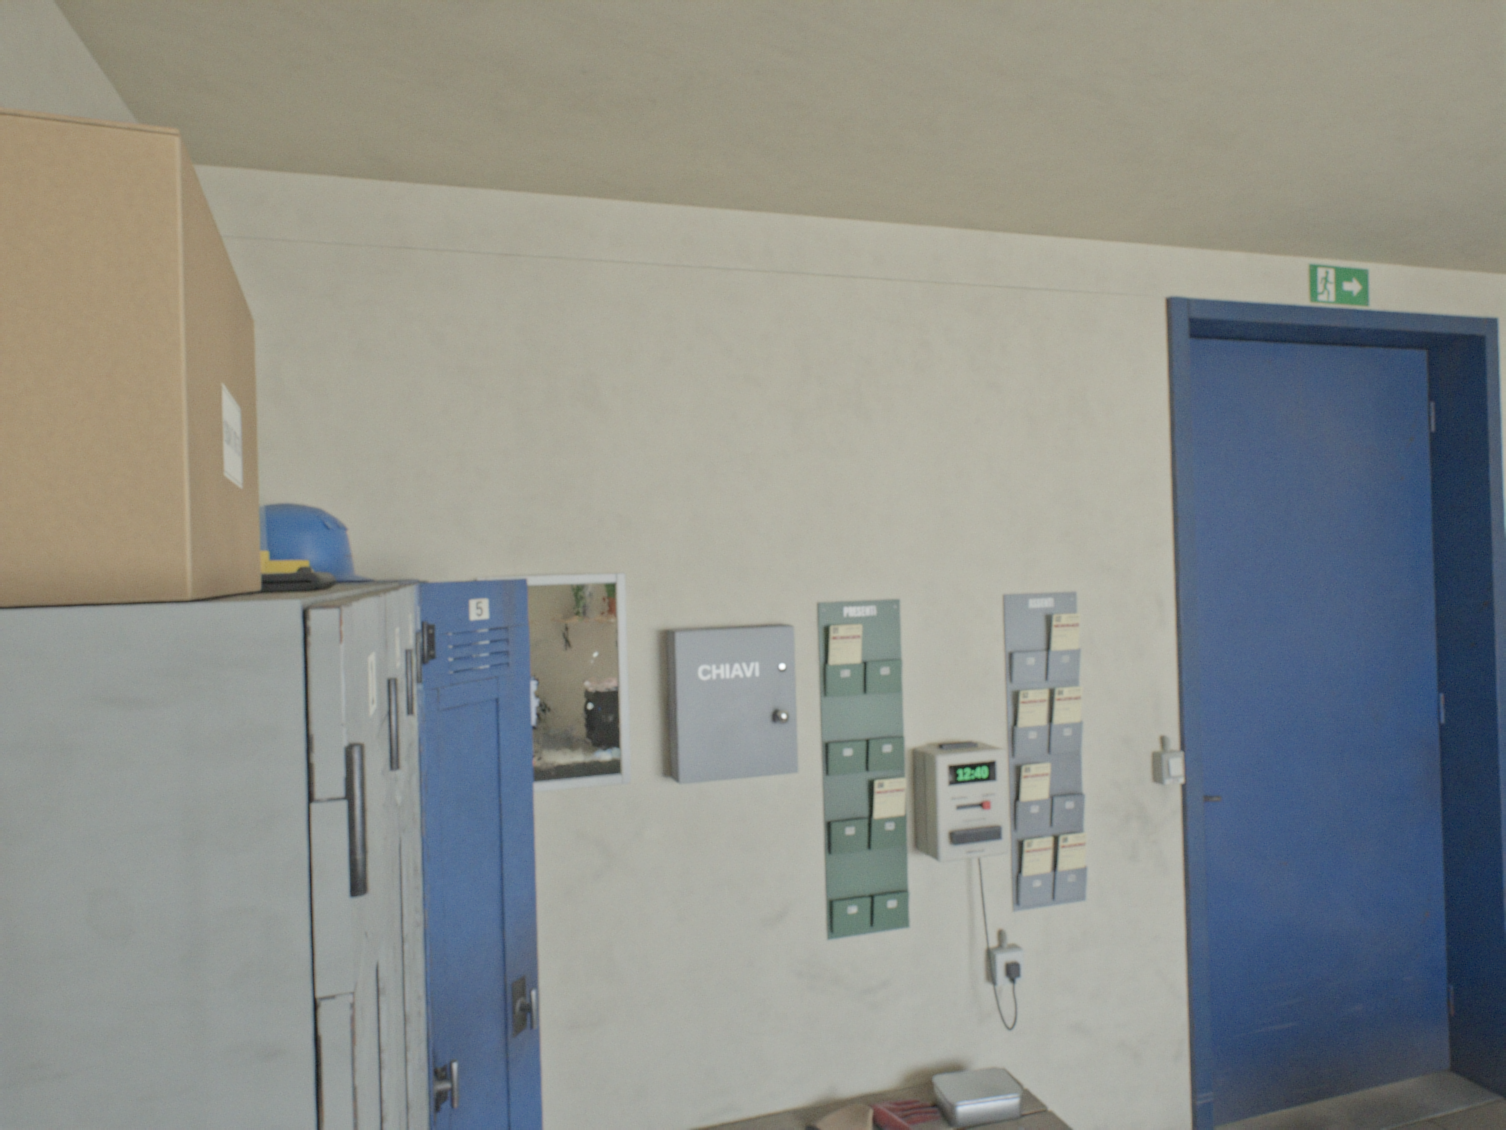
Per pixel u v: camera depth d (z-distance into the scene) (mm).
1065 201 2442
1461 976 3293
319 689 444
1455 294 3150
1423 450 3334
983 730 2618
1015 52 1714
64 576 472
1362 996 3222
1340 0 1581
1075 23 1626
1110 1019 2725
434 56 1671
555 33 1611
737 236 2431
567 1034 2281
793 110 1909
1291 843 3142
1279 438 3150
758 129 1988
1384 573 3274
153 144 489
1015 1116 2347
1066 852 2647
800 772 2461
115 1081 418
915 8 1568
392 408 2185
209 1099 428
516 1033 1800
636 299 2353
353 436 2160
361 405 2166
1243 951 3080
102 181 481
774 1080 2430
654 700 2353
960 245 2616
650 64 1719
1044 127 2017
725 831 2401
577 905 2292
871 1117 2295
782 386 2461
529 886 1853
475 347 2240
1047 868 2636
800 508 2471
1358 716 3233
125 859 420
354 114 1872
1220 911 3056
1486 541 3175
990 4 1563
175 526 490
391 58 1673
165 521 489
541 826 2270
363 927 499
